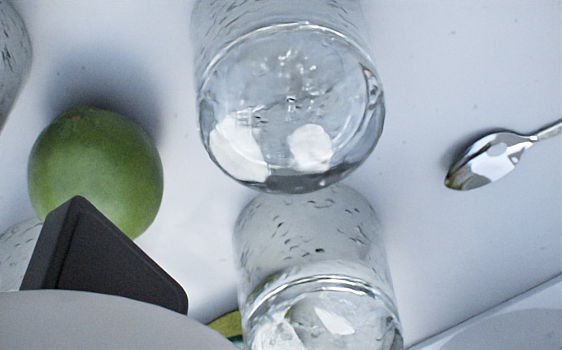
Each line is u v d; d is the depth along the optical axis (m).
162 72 0.427
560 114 0.452
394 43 0.426
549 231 0.491
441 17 0.421
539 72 0.439
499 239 0.492
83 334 0.065
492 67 0.436
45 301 0.069
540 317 0.506
